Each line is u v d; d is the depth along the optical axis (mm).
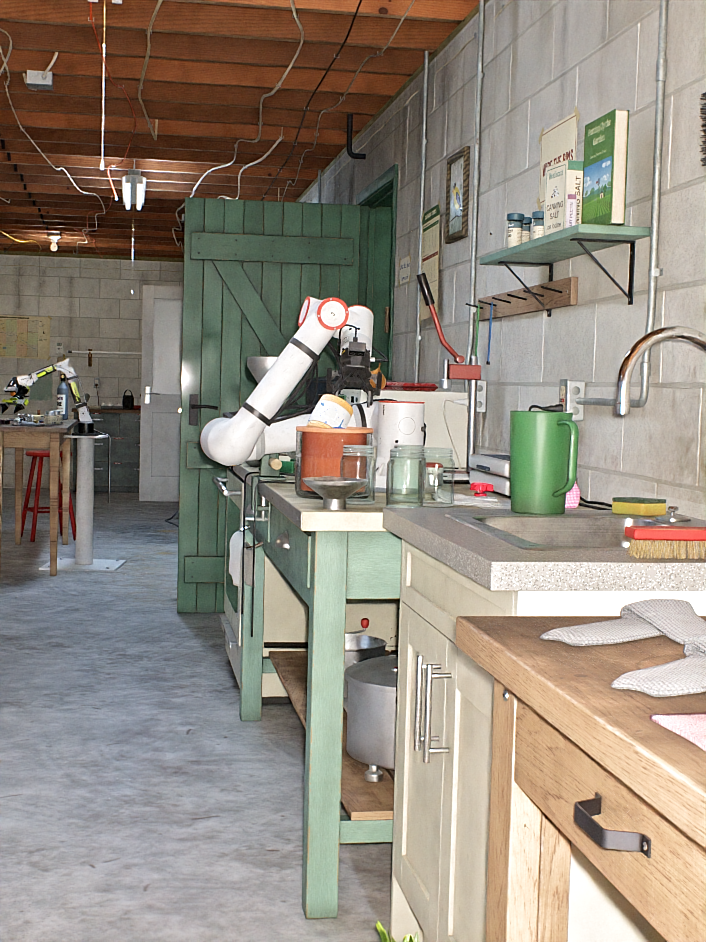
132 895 2905
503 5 3985
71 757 3950
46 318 13414
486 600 2037
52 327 13434
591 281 3195
